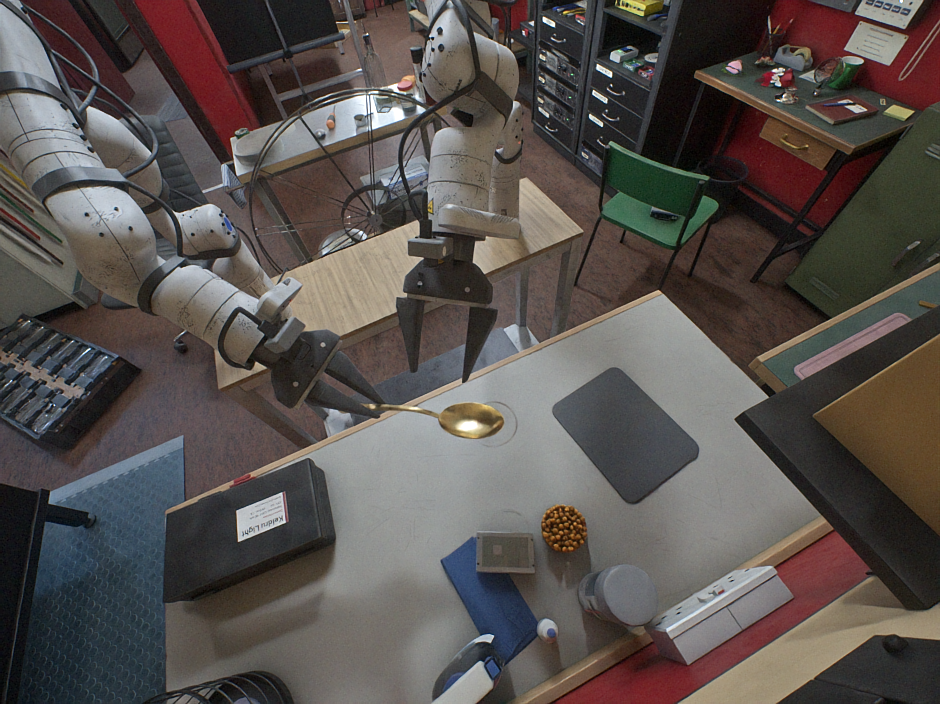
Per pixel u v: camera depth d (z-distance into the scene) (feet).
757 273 6.458
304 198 9.475
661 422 2.457
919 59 4.524
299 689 1.920
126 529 5.432
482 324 1.432
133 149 1.867
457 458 2.486
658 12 6.002
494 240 3.588
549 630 1.720
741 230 7.316
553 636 1.686
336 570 2.203
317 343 1.545
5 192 7.256
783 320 6.148
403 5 16.953
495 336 5.583
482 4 1.332
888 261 4.894
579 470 2.362
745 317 6.256
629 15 6.050
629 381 2.637
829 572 1.384
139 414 6.513
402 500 2.379
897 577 0.874
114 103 13.435
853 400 0.966
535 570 2.098
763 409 1.122
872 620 0.923
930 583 0.857
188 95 8.365
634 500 2.226
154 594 4.926
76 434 6.366
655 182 4.684
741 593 1.354
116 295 1.338
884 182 4.610
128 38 16.803
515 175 3.187
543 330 6.549
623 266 7.137
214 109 8.787
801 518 2.087
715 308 6.414
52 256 7.623
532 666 1.874
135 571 5.106
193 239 2.457
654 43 7.043
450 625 2.003
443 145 1.300
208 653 2.044
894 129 4.580
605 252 7.379
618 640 1.841
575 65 7.511
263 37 9.051
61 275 7.810
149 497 5.660
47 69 1.291
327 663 1.968
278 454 5.837
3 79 1.168
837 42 5.221
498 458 2.457
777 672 0.936
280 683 1.902
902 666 0.568
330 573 2.198
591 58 7.065
